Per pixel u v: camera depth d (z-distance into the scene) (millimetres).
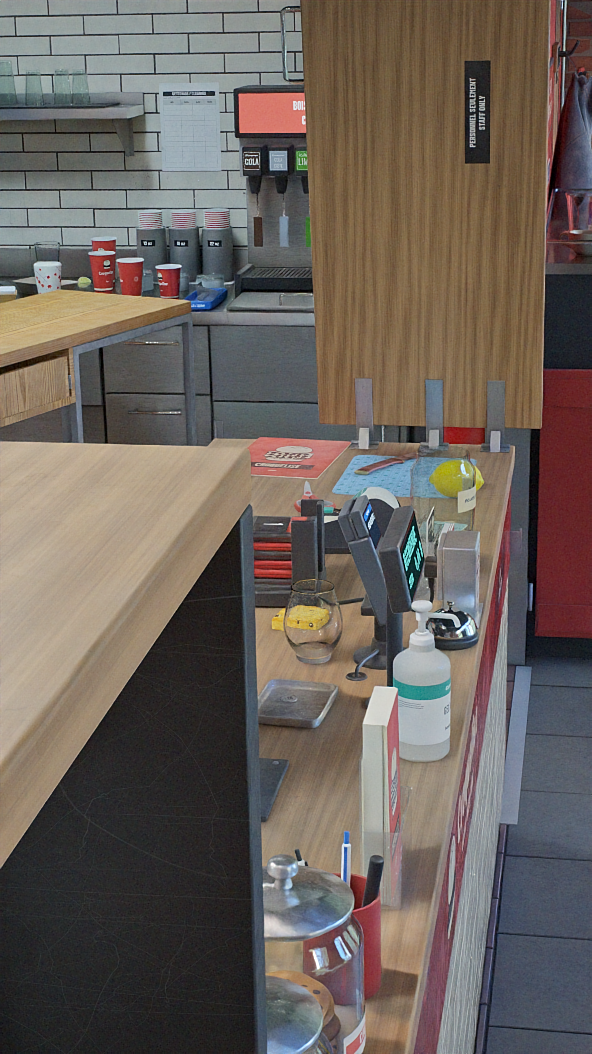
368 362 3543
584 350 4590
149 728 752
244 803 755
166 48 5750
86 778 765
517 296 3424
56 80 5846
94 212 5965
